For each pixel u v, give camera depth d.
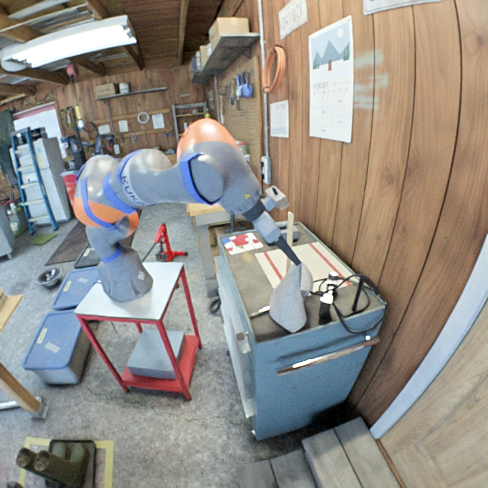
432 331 0.555
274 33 1.157
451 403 0.460
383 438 0.751
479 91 0.323
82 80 3.901
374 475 0.647
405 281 0.654
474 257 0.421
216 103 3.350
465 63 0.329
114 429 1.192
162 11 2.020
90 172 0.624
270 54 1.180
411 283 0.630
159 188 0.478
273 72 1.299
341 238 0.976
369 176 0.748
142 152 0.531
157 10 1.974
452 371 0.475
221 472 0.988
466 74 0.338
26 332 1.873
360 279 0.665
